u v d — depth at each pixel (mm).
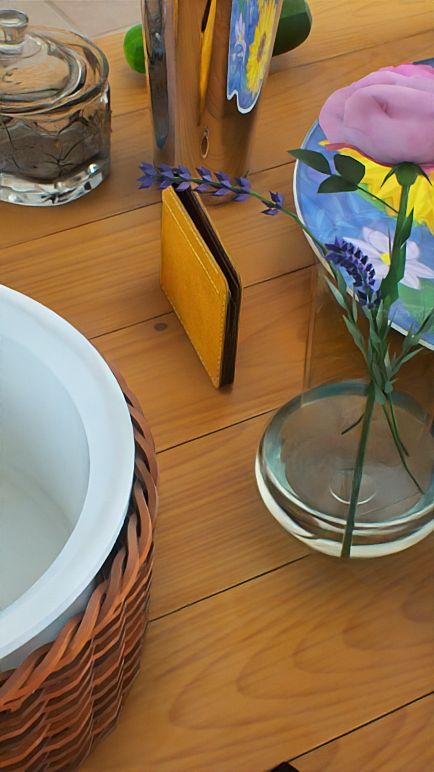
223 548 803
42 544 780
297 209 946
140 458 694
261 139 1073
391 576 796
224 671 747
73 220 996
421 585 793
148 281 956
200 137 966
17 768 648
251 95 953
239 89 941
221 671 747
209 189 1003
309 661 754
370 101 684
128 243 982
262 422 872
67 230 988
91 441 688
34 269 959
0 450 805
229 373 883
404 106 681
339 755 717
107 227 993
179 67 925
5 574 765
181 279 902
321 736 724
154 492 678
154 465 691
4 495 803
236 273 831
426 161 712
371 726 729
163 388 888
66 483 764
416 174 709
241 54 918
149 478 682
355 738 724
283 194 1029
